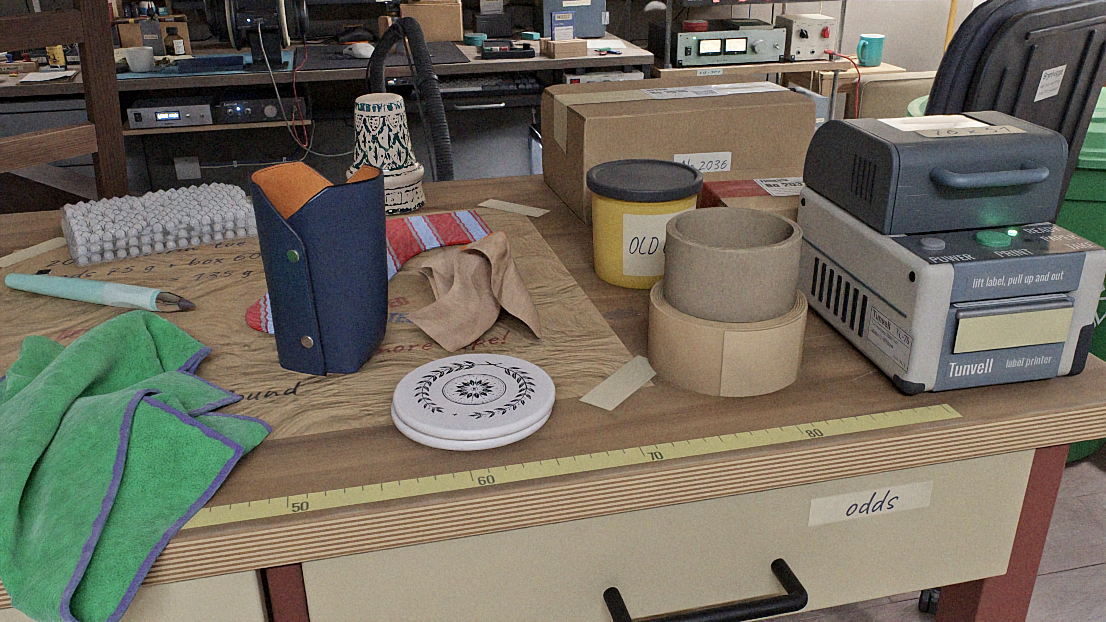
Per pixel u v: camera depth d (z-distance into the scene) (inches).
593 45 106.22
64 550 17.78
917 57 136.59
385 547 19.89
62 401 20.57
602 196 29.28
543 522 20.60
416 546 20.64
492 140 126.70
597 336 26.85
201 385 23.49
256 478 20.56
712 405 23.28
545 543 21.44
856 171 24.73
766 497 22.45
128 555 18.19
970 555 24.94
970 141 23.50
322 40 111.89
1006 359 23.41
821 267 27.02
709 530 22.44
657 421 22.61
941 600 28.78
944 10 134.62
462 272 24.99
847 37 132.79
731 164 36.30
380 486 20.23
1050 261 22.49
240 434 21.41
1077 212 70.10
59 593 17.06
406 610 21.28
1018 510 24.68
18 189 67.76
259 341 26.73
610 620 22.85
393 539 19.85
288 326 24.37
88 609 17.77
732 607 21.77
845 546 23.72
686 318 23.47
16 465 18.89
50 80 88.54
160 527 18.84
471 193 39.56
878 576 24.44
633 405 23.31
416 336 26.95
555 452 21.41
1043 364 23.72
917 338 22.64
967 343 22.70
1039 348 23.50
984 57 43.24
